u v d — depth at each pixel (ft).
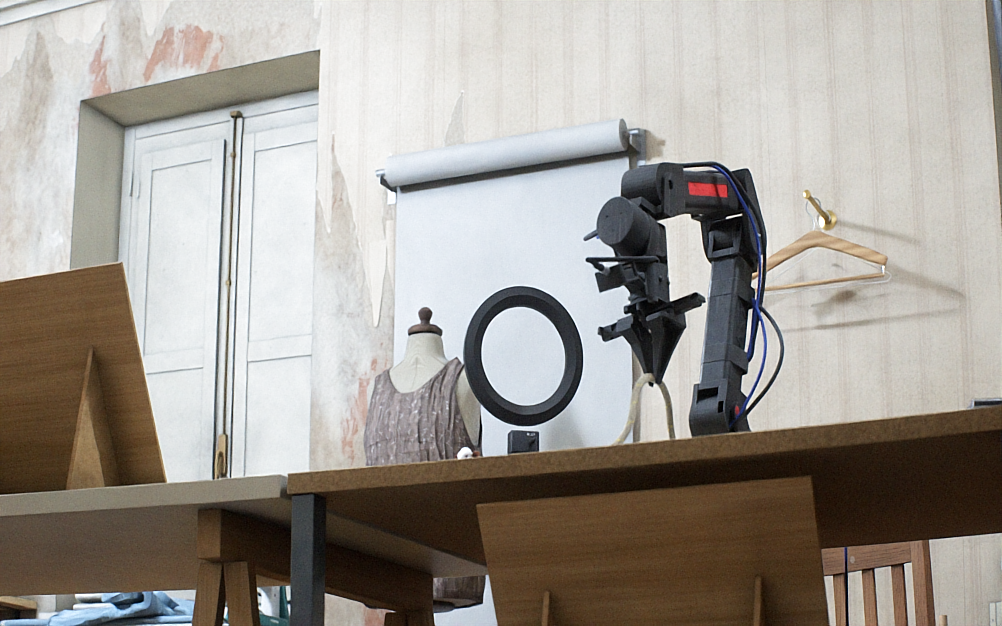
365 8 20.043
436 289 18.884
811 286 17.311
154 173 21.932
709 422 8.997
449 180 19.084
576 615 7.722
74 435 9.161
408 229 19.172
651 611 7.588
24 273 21.355
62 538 9.395
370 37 19.939
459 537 9.201
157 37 21.196
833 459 7.383
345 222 19.605
